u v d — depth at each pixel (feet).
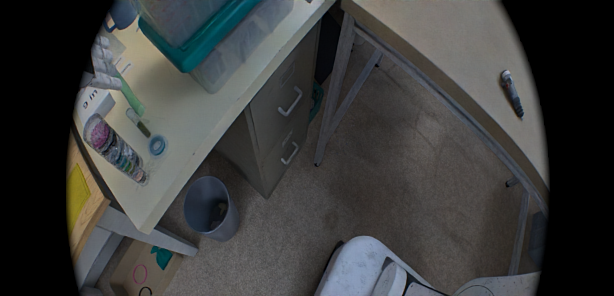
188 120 1.522
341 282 2.470
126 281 3.291
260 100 2.032
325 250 3.783
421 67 1.652
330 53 4.579
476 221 4.203
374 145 4.433
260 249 3.687
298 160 4.189
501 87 1.600
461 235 4.090
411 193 4.225
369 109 4.661
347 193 4.101
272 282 3.566
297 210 3.925
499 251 4.076
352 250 2.578
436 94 1.744
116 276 3.096
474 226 4.169
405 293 2.077
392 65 5.080
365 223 3.978
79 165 1.479
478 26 1.793
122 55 1.637
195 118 1.531
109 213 1.616
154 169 1.403
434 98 4.946
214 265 3.548
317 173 4.153
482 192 4.402
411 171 4.355
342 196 4.076
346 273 2.501
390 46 1.749
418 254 3.912
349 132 4.460
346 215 3.985
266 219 3.831
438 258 3.925
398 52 1.736
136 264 3.384
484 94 1.544
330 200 4.033
